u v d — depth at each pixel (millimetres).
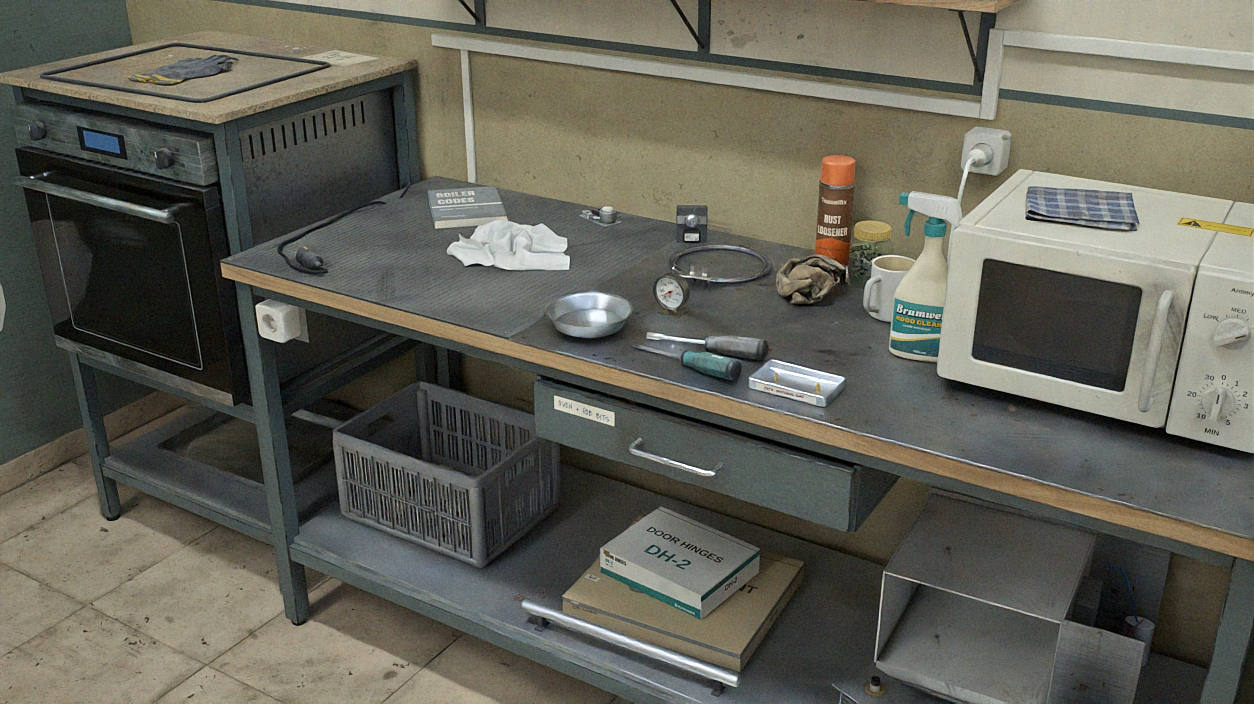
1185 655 2383
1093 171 2147
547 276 2353
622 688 2310
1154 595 2290
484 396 3138
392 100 2941
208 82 2638
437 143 2915
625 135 2629
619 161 2661
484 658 2711
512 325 2148
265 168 2609
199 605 2887
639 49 2535
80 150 2635
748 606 2422
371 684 2636
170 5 3228
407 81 2842
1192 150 2050
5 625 2822
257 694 2609
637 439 2041
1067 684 2097
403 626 2813
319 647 2747
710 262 2417
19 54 3096
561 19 2609
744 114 2463
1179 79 2022
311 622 2828
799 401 1887
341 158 2793
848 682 2162
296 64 2794
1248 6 1932
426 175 2970
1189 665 2325
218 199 2500
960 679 2231
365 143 2848
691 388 1933
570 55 2608
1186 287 1670
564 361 2054
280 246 2487
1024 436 1786
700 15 2424
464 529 2590
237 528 2912
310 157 2712
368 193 2893
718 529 2745
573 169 2734
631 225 2613
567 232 2574
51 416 3405
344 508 2771
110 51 2930
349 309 2288
